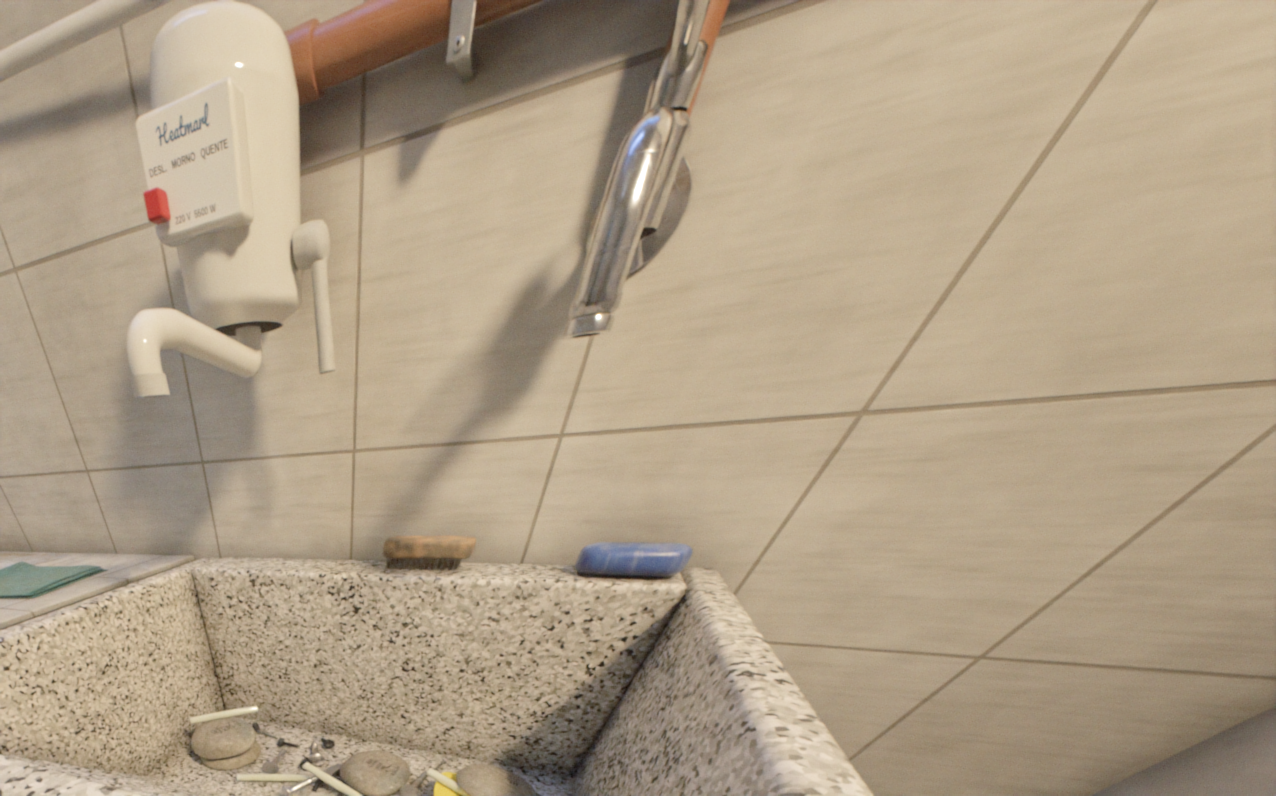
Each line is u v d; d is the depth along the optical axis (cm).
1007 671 39.1
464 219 33.6
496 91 29.4
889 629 40.3
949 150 25.1
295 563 55.6
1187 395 27.3
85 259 44.9
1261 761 34.2
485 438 42.2
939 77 23.9
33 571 60.2
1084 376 28.2
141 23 33.2
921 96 24.4
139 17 33.0
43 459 63.6
